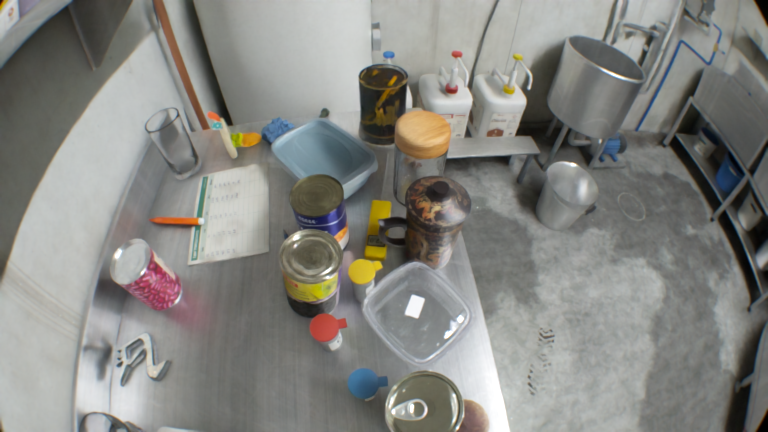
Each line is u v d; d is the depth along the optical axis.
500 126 1.665
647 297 1.359
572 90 1.430
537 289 1.425
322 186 0.457
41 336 0.256
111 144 0.460
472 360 0.416
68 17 0.287
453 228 0.407
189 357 0.410
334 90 0.838
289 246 0.392
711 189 1.834
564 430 1.039
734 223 1.417
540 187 1.798
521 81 1.809
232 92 0.814
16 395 0.164
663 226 1.625
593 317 1.325
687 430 0.893
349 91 0.879
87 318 0.353
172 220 0.539
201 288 0.477
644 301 1.348
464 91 1.577
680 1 1.204
